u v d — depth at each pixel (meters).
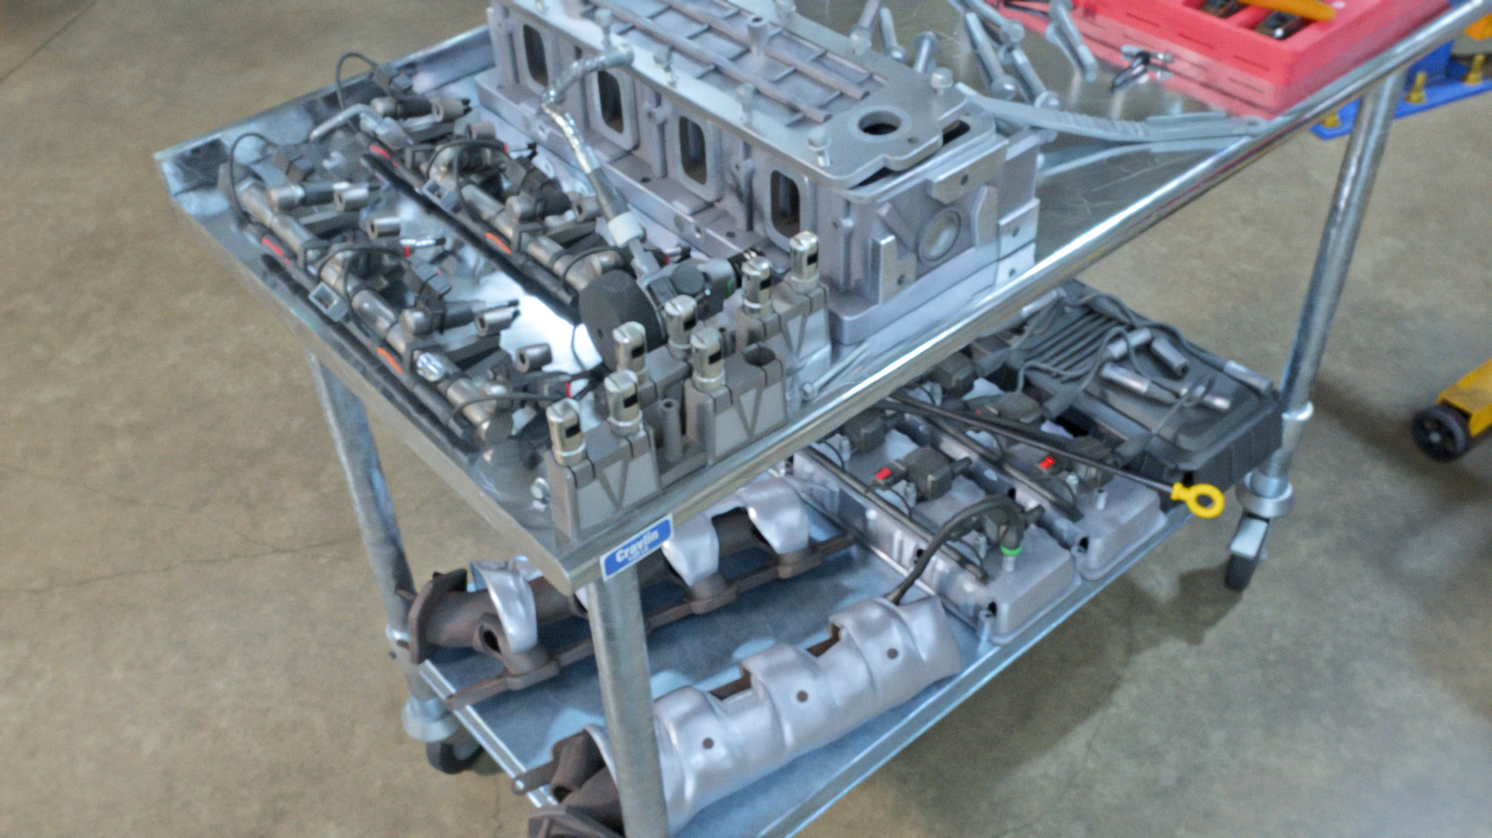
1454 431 2.204
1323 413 2.353
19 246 2.840
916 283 1.115
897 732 1.567
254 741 1.942
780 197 1.143
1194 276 2.638
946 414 1.757
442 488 2.293
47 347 2.597
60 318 2.660
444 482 2.303
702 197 1.196
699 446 1.005
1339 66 1.390
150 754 1.932
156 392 2.493
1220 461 1.777
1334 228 1.712
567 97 1.310
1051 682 1.970
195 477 2.331
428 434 1.041
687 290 1.035
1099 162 1.279
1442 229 2.721
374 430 2.401
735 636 1.664
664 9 1.225
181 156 1.276
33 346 2.601
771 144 1.066
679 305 0.978
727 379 0.986
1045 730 1.912
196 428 2.420
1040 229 1.205
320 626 2.089
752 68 1.150
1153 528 1.754
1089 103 1.355
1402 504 2.196
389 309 1.112
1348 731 1.895
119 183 3.000
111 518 2.268
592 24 1.213
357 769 1.904
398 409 1.063
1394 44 1.419
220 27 3.514
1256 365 2.448
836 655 1.516
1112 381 1.845
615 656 1.131
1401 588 2.073
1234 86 1.369
